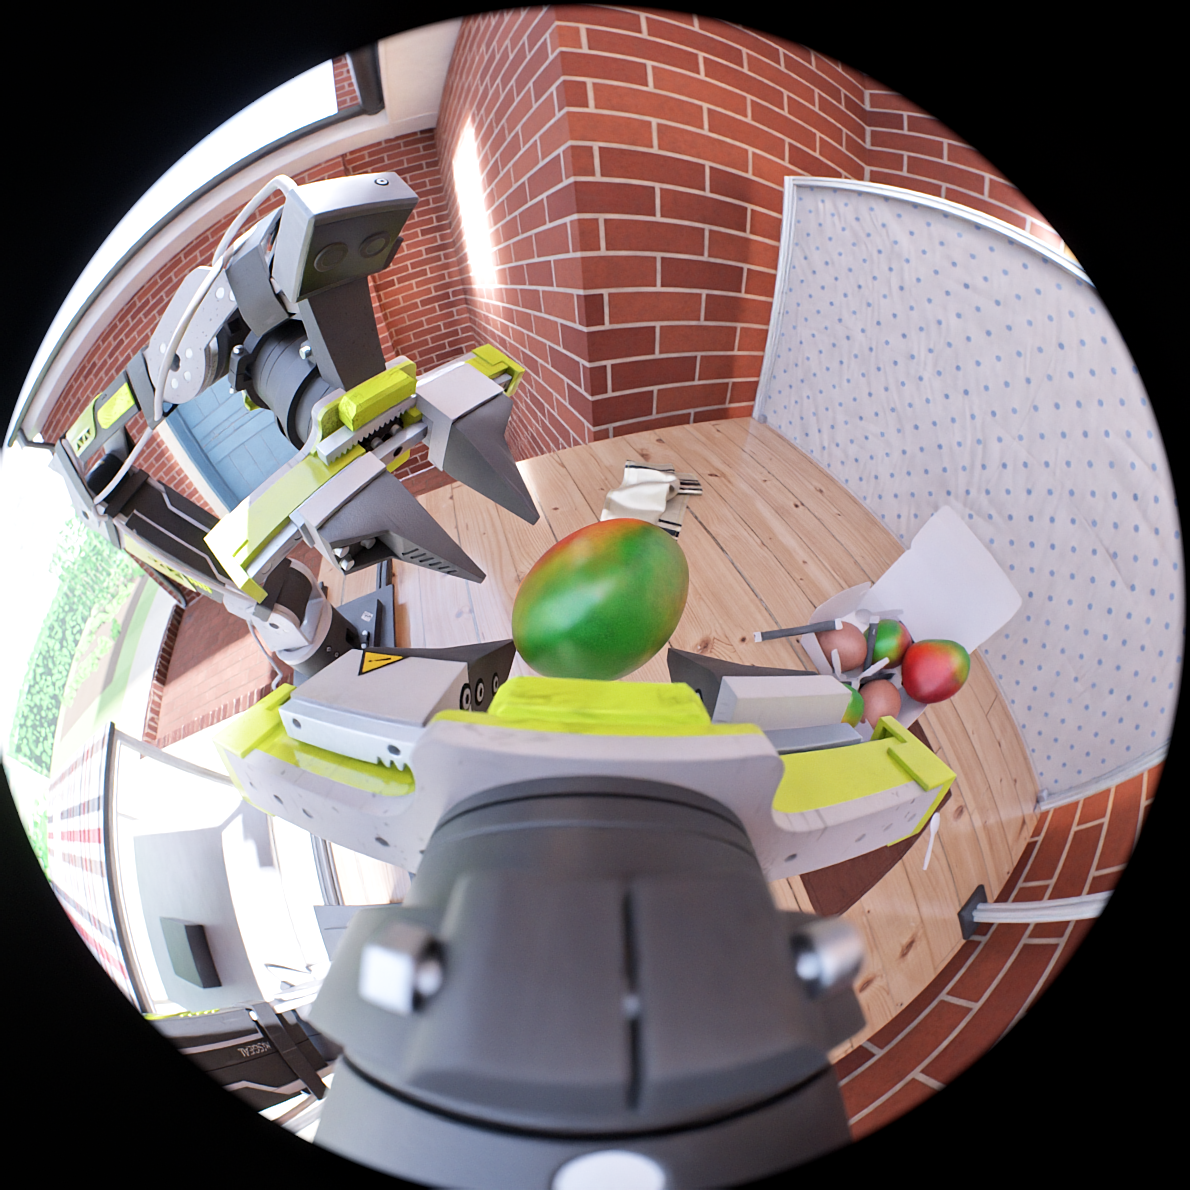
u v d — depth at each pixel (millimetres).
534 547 501
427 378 134
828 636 335
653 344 564
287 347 94
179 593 1746
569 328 559
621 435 727
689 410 729
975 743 256
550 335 665
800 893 225
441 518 560
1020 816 159
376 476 114
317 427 103
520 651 118
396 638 430
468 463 151
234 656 1581
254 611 233
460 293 1619
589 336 515
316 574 1906
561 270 458
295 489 104
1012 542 232
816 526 496
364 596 443
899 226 137
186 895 432
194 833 637
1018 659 243
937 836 209
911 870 198
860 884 211
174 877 457
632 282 443
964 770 242
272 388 100
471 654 100
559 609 102
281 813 51
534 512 158
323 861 246
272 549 99
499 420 149
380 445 130
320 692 62
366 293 82
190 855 566
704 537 491
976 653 328
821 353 452
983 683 299
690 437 656
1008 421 174
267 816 771
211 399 1223
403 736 56
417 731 58
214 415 1314
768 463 599
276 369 95
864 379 396
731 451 623
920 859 202
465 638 424
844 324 366
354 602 438
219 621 1773
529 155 269
